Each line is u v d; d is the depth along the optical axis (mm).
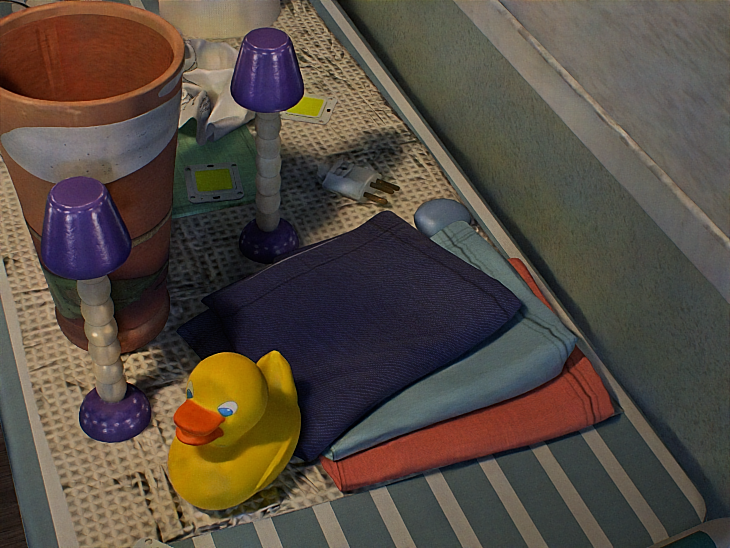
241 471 611
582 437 689
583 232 849
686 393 764
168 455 626
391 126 928
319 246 794
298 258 782
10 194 838
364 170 851
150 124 603
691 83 688
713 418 740
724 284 688
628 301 809
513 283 753
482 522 638
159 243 676
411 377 677
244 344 722
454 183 876
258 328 729
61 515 628
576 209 851
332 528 631
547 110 861
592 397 689
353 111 942
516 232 955
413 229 795
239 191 846
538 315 723
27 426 675
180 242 807
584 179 831
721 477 746
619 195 791
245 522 629
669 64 705
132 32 655
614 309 830
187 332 736
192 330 737
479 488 656
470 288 726
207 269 787
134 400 671
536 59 846
